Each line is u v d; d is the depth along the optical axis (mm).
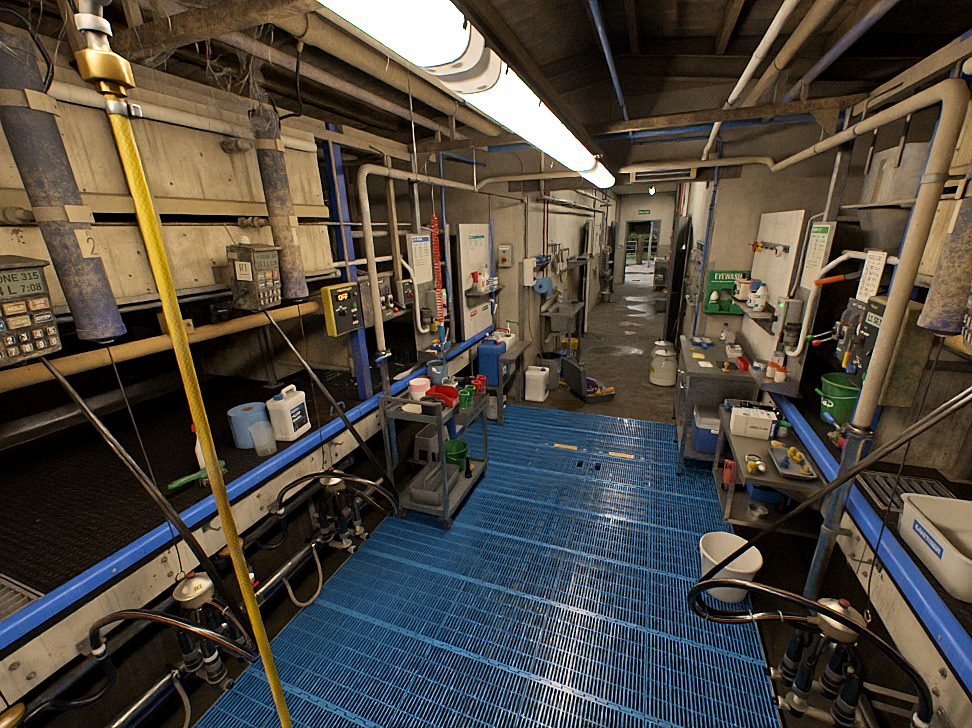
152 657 1828
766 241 3310
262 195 1880
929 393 1744
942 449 1791
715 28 3209
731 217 3658
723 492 2594
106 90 403
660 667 1923
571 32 3304
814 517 2352
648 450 3760
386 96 3862
